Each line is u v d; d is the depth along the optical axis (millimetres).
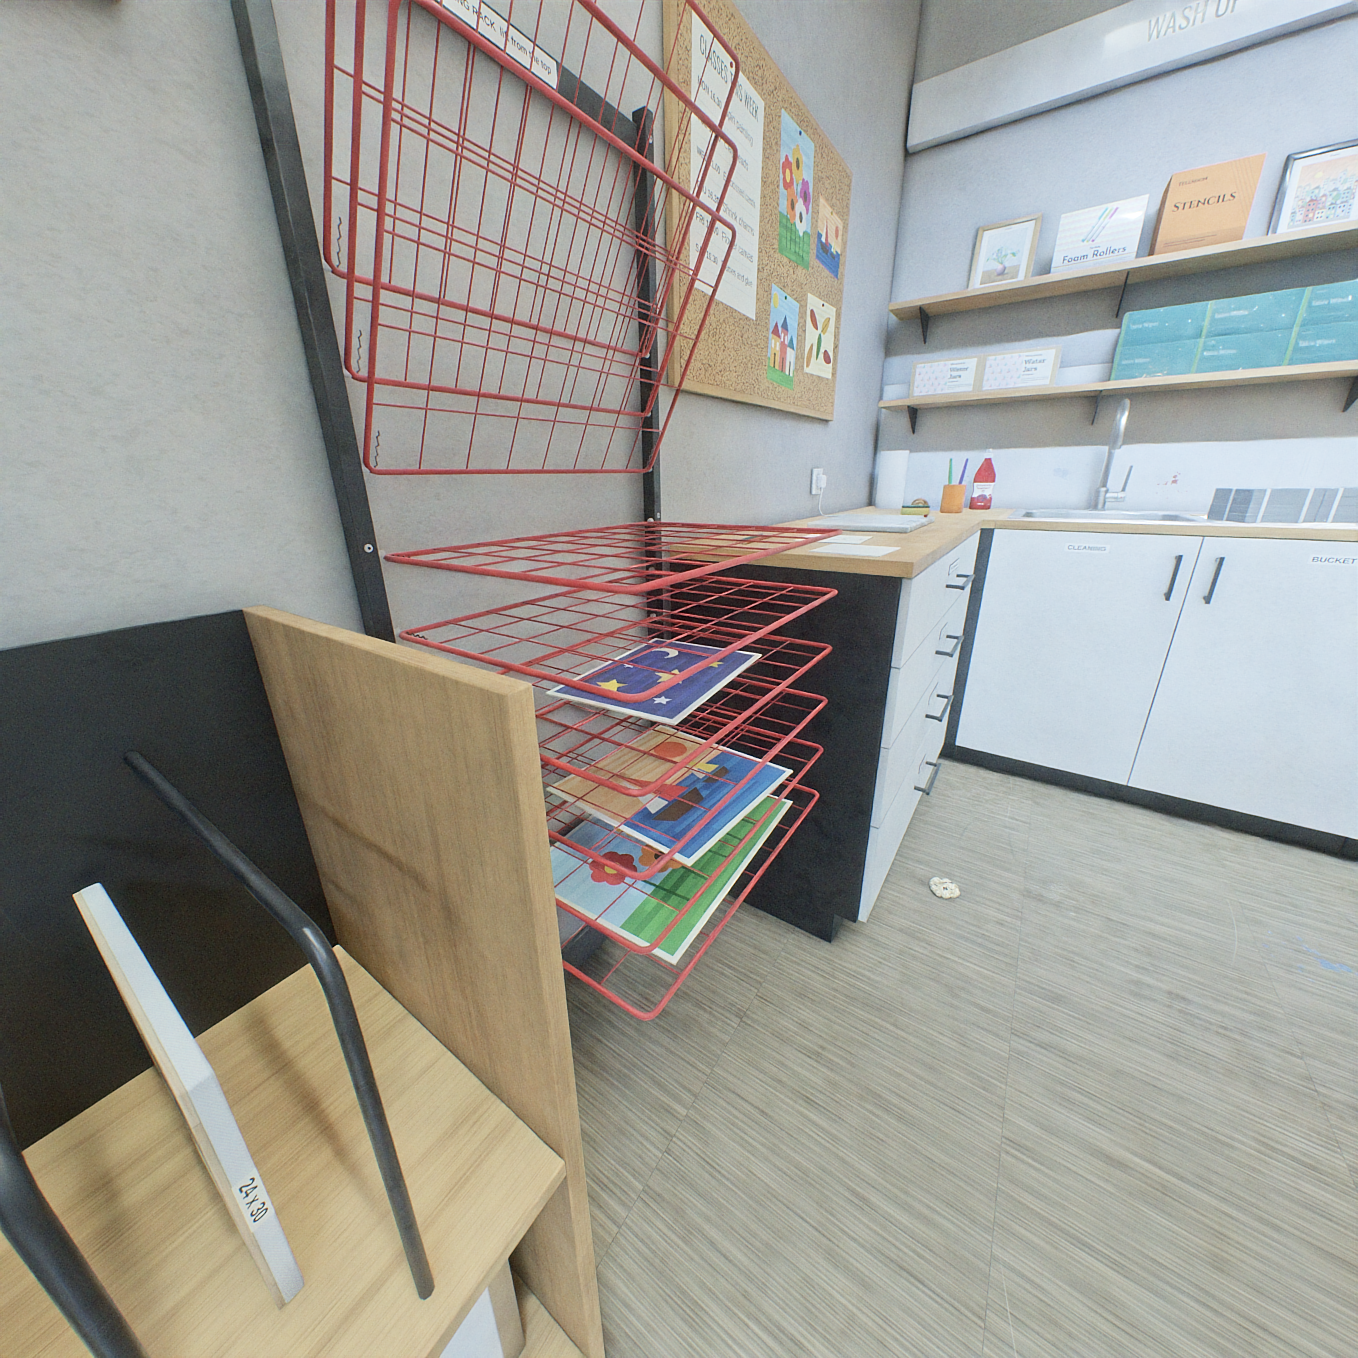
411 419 699
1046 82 1765
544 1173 479
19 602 456
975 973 1183
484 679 358
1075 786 1858
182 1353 383
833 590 910
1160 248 1641
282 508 599
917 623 1063
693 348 936
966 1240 772
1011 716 1848
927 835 1634
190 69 483
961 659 1890
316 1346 385
